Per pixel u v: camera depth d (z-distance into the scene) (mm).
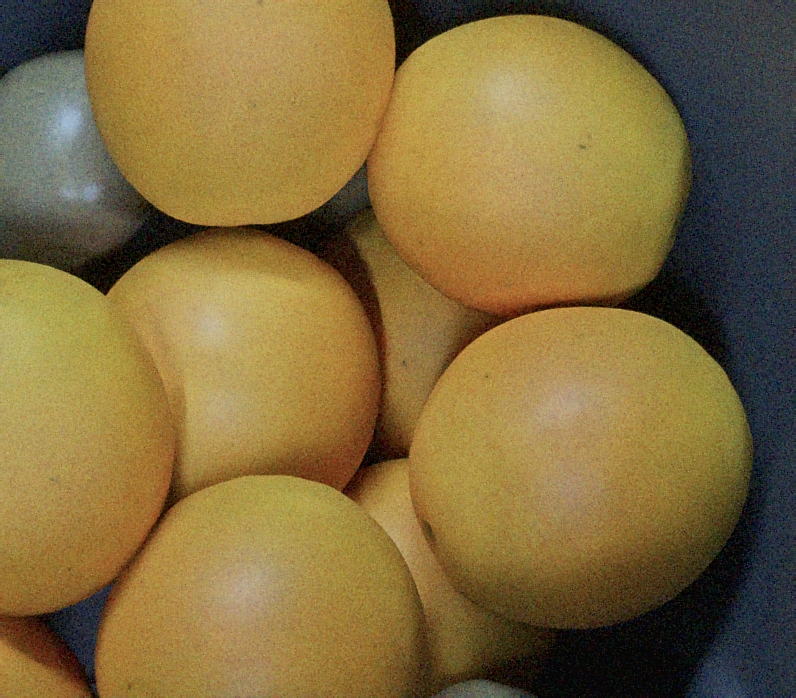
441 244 436
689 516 412
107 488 395
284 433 435
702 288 477
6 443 385
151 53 418
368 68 428
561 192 426
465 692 431
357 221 498
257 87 416
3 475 385
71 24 536
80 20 535
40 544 391
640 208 432
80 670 422
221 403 431
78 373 391
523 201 426
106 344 398
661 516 409
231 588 394
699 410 413
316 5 418
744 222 449
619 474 405
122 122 427
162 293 440
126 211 460
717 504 416
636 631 503
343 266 489
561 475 405
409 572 419
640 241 436
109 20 426
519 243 430
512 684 459
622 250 434
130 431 398
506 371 416
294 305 440
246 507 406
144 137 425
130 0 422
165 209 440
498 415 411
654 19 454
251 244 448
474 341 433
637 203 431
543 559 410
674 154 438
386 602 404
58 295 398
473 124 427
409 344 476
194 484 436
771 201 435
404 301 477
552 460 405
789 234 429
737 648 416
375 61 430
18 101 462
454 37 443
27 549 391
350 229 497
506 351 419
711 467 413
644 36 460
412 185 435
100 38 428
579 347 415
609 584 412
